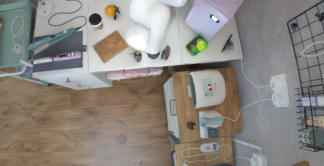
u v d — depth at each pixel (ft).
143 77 5.497
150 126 5.332
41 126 4.951
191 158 3.834
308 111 1.883
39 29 2.887
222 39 3.236
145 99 5.419
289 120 2.231
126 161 5.119
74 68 2.877
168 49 2.624
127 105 5.338
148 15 1.586
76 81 3.649
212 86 3.180
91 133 5.112
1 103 4.862
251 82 3.027
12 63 2.722
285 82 2.257
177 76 3.455
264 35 2.617
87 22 3.003
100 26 2.831
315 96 1.551
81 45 2.926
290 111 2.207
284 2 2.054
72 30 2.839
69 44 2.901
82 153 5.002
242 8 3.107
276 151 2.516
